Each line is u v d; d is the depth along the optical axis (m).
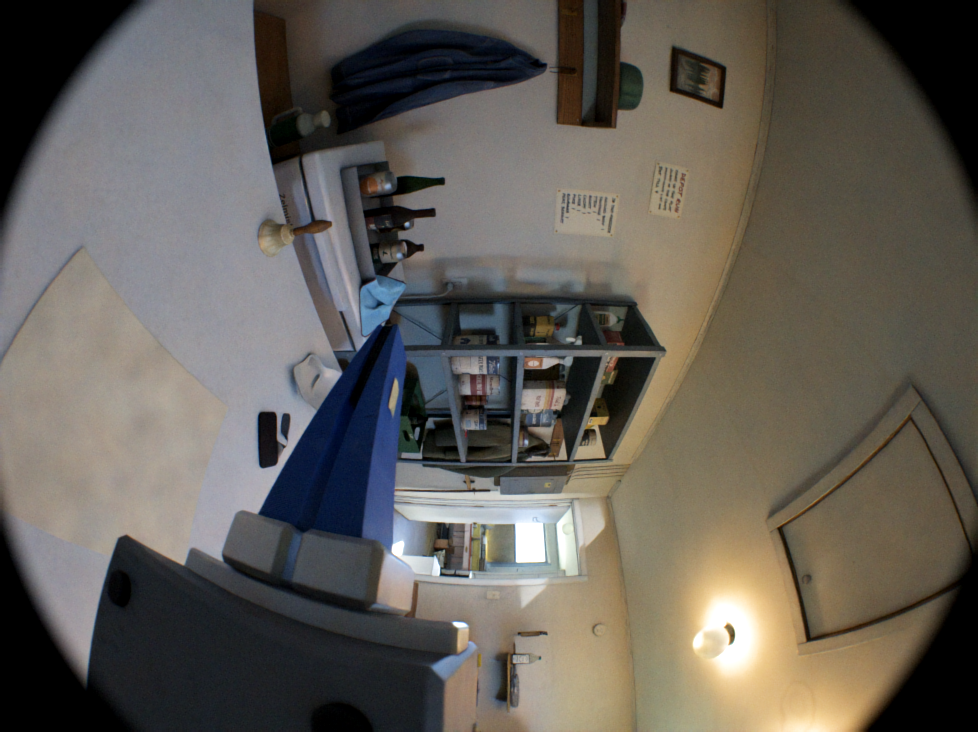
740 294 1.151
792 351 0.841
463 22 0.593
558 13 0.548
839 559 0.447
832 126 0.365
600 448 2.319
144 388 0.229
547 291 1.388
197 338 0.333
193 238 0.295
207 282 0.343
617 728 1.229
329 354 0.778
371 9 0.512
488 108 0.842
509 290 1.390
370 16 0.534
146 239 0.206
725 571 1.065
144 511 0.197
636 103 0.677
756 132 0.726
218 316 0.377
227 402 0.403
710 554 1.227
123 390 0.192
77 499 0.096
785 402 0.879
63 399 0.098
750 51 0.465
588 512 2.888
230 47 0.189
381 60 0.642
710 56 0.553
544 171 1.010
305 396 0.634
